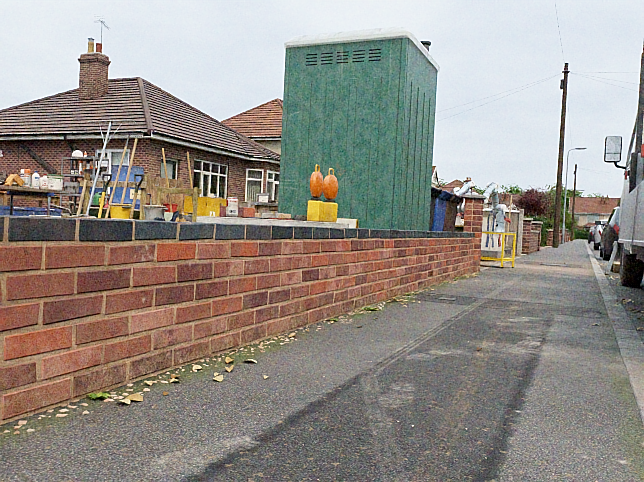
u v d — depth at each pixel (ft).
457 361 8.007
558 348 9.274
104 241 5.757
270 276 8.856
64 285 5.329
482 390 6.612
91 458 4.262
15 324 4.883
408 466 4.410
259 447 4.631
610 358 8.704
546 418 5.723
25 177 22.123
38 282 5.071
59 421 4.975
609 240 47.499
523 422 5.568
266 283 8.756
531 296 16.790
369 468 4.338
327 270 10.835
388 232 14.084
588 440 5.166
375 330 10.083
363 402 5.943
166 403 5.596
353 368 7.327
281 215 12.387
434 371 7.381
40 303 5.114
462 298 15.446
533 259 41.371
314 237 10.218
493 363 7.993
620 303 16.015
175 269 6.789
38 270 5.075
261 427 5.079
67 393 5.431
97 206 35.362
